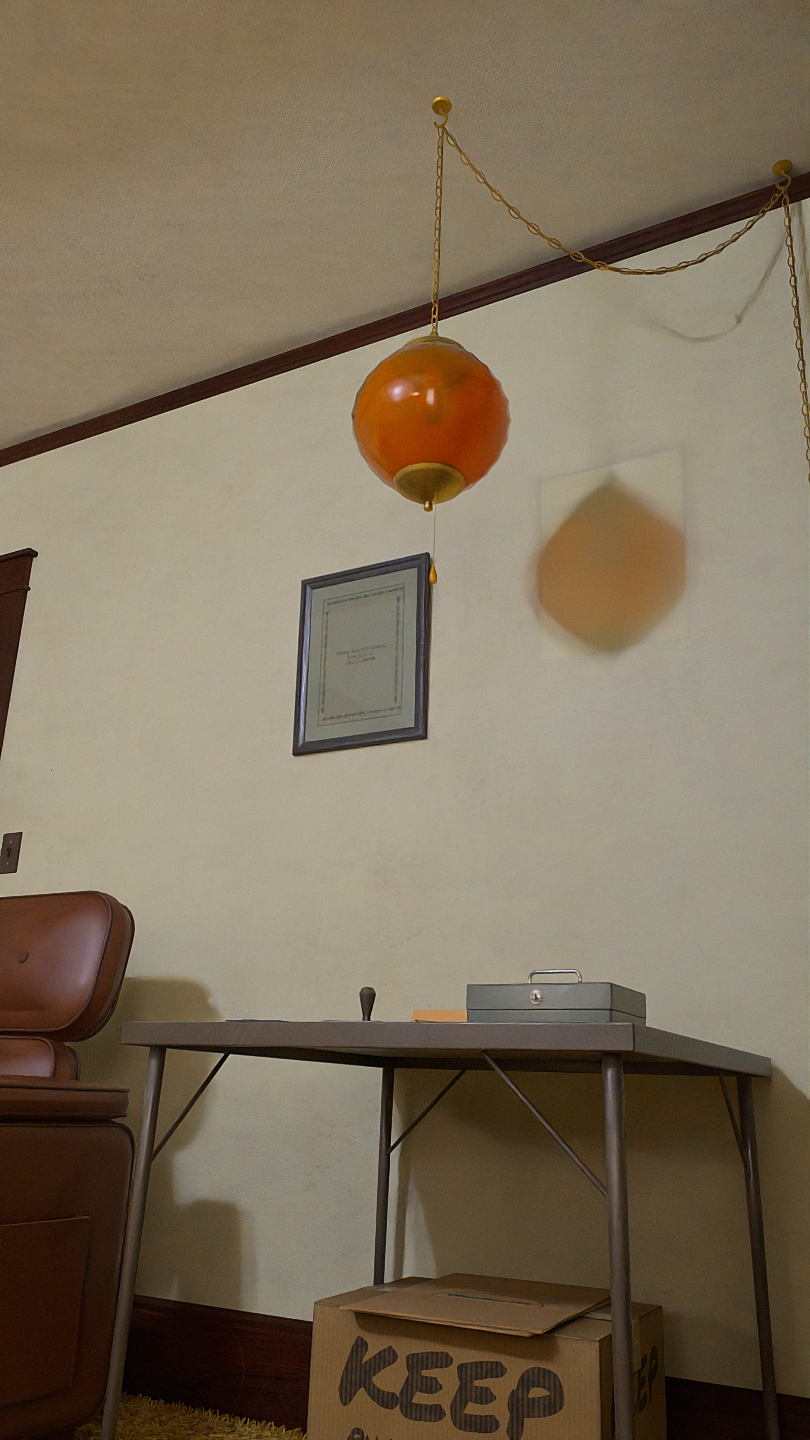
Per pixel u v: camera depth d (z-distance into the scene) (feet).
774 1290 5.980
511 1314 5.200
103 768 9.704
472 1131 7.072
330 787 8.444
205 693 9.381
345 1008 7.796
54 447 11.462
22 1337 5.810
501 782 7.738
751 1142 6.038
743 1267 6.086
